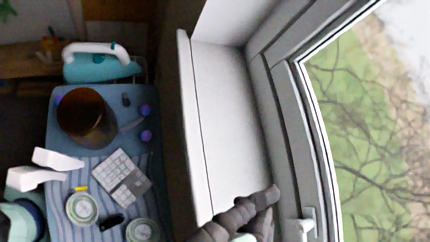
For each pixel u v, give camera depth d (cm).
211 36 40.0
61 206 32.9
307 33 26.7
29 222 27.3
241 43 44.2
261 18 35.7
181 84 35.1
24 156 84.8
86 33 95.4
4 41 63.8
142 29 102.5
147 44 116.3
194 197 28.8
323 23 23.4
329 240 22.8
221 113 36.4
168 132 74.9
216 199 30.0
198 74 37.4
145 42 113.2
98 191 38.9
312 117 28.5
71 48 36.4
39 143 93.6
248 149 36.1
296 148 30.7
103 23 88.5
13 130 84.8
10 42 67.6
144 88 54.1
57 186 34.2
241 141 36.1
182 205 55.1
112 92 49.3
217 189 30.7
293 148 31.4
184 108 33.6
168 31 76.4
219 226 10.9
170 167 74.7
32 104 97.9
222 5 31.1
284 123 34.4
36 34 74.5
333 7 20.9
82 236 32.6
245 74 43.1
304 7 25.9
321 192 25.5
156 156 48.9
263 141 38.4
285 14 29.9
